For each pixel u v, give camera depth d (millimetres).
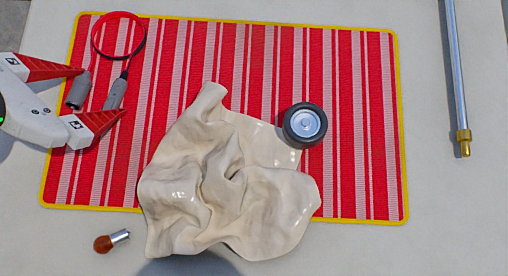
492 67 755
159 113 700
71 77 714
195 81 721
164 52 735
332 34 759
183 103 708
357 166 686
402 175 684
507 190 686
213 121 623
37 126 548
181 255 636
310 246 647
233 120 693
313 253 644
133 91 711
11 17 1602
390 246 652
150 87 714
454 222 667
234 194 603
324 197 668
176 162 658
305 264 639
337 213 661
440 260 648
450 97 733
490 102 733
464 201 678
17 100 559
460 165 696
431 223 665
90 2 764
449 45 748
